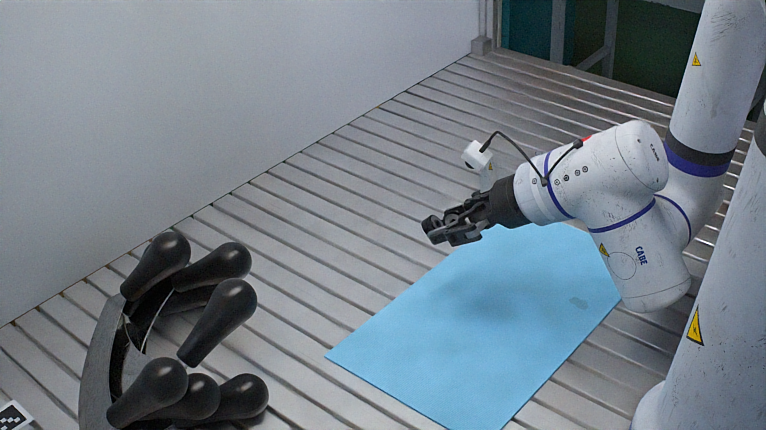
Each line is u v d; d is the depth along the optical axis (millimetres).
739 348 575
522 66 2133
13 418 1210
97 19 1347
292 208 1648
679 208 1197
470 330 1338
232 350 1337
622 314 1359
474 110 1950
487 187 1259
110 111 1424
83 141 1400
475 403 1210
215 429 1190
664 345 1294
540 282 1429
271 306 1410
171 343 1359
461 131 1872
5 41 1235
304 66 1755
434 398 1221
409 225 1587
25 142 1315
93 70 1372
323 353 1313
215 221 1621
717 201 1266
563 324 1340
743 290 564
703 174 1194
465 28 2159
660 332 1319
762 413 581
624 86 2024
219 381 1269
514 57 2179
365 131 1900
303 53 1740
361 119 1934
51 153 1359
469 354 1294
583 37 4339
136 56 1429
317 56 1775
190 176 1610
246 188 1714
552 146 1804
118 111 1436
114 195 1485
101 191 1461
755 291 555
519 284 1427
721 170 1197
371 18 1868
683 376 632
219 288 1165
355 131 1890
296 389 1255
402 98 2012
